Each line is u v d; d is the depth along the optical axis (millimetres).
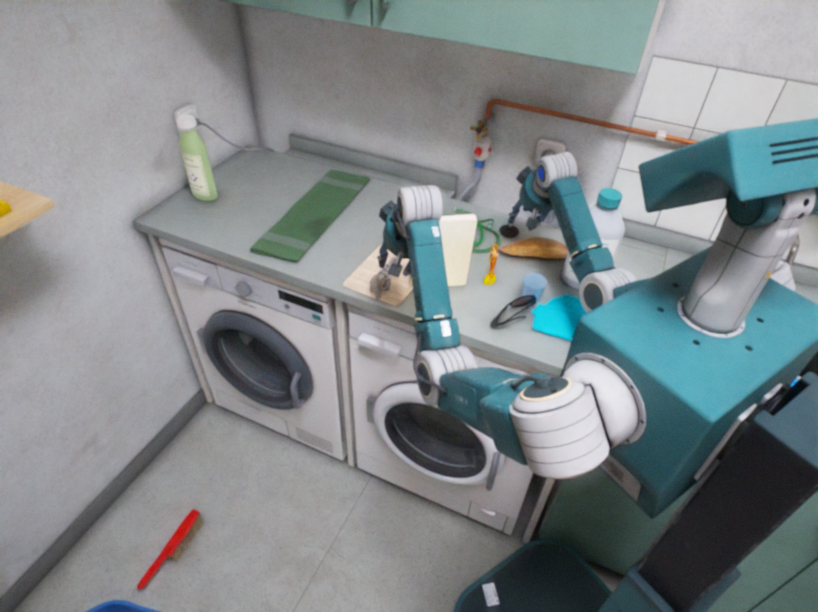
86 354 1626
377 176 1861
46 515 1673
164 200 1711
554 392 631
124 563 1771
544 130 1571
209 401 2249
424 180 1829
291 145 1982
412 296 1414
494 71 1528
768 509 645
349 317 1497
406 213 960
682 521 773
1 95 1190
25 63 1215
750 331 670
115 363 1743
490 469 1519
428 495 1937
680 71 1328
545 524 1703
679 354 637
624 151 1504
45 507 1660
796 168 524
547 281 1477
